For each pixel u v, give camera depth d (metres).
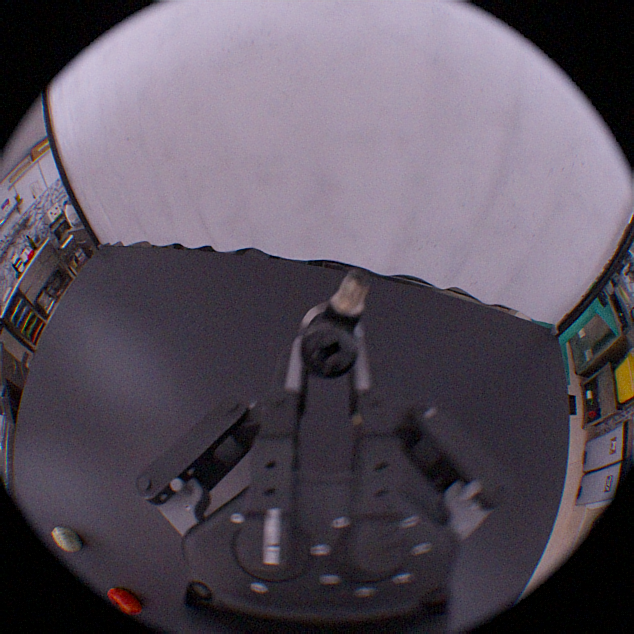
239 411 0.079
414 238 0.347
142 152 0.289
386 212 0.316
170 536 0.162
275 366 0.326
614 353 0.496
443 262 0.355
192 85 0.171
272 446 0.061
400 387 0.300
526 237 0.232
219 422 0.074
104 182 0.351
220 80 0.175
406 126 0.194
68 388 0.279
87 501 0.146
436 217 0.302
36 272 1.053
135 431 0.257
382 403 0.080
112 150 0.262
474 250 0.320
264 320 0.371
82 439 0.223
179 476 0.053
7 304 0.614
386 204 0.305
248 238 0.458
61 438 0.206
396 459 0.055
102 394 0.285
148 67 0.111
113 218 0.458
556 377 0.263
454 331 0.346
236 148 0.285
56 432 0.209
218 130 0.256
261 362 0.330
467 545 0.137
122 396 0.288
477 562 0.106
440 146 0.206
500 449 0.221
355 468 0.066
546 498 0.126
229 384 0.310
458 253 0.323
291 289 0.406
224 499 0.215
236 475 0.236
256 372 0.321
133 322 0.378
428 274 0.396
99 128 0.204
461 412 0.268
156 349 0.343
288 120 0.226
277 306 0.386
